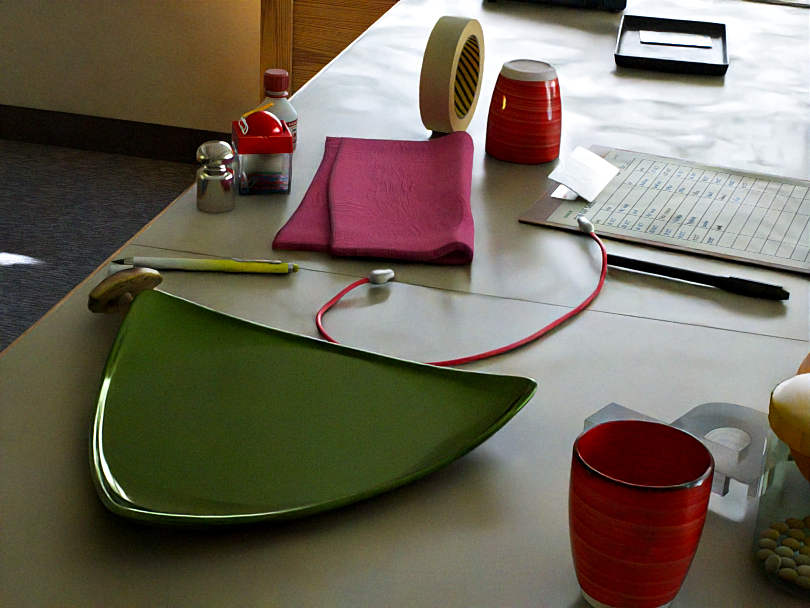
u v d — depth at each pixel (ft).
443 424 3.172
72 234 12.387
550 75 4.721
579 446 2.631
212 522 2.735
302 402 3.244
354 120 5.100
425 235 4.113
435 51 4.808
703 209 4.461
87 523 2.838
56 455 3.053
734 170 4.788
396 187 4.444
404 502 2.956
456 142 4.738
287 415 3.190
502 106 4.741
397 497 2.971
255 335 3.498
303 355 3.435
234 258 3.906
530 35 6.221
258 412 3.196
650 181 4.659
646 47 6.098
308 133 4.954
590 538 2.585
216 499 2.872
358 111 5.191
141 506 2.804
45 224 12.552
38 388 3.303
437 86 4.810
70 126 14.178
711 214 4.427
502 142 4.769
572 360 3.549
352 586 2.697
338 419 3.183
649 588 2.596
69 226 12.538
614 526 2.542
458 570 2.757
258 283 3.860
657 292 3.928
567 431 3.242
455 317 3.732
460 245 3.992
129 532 2.817
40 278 11.576
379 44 5.985
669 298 3.897
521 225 4.308
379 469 3.002
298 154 4.764
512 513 2.939
